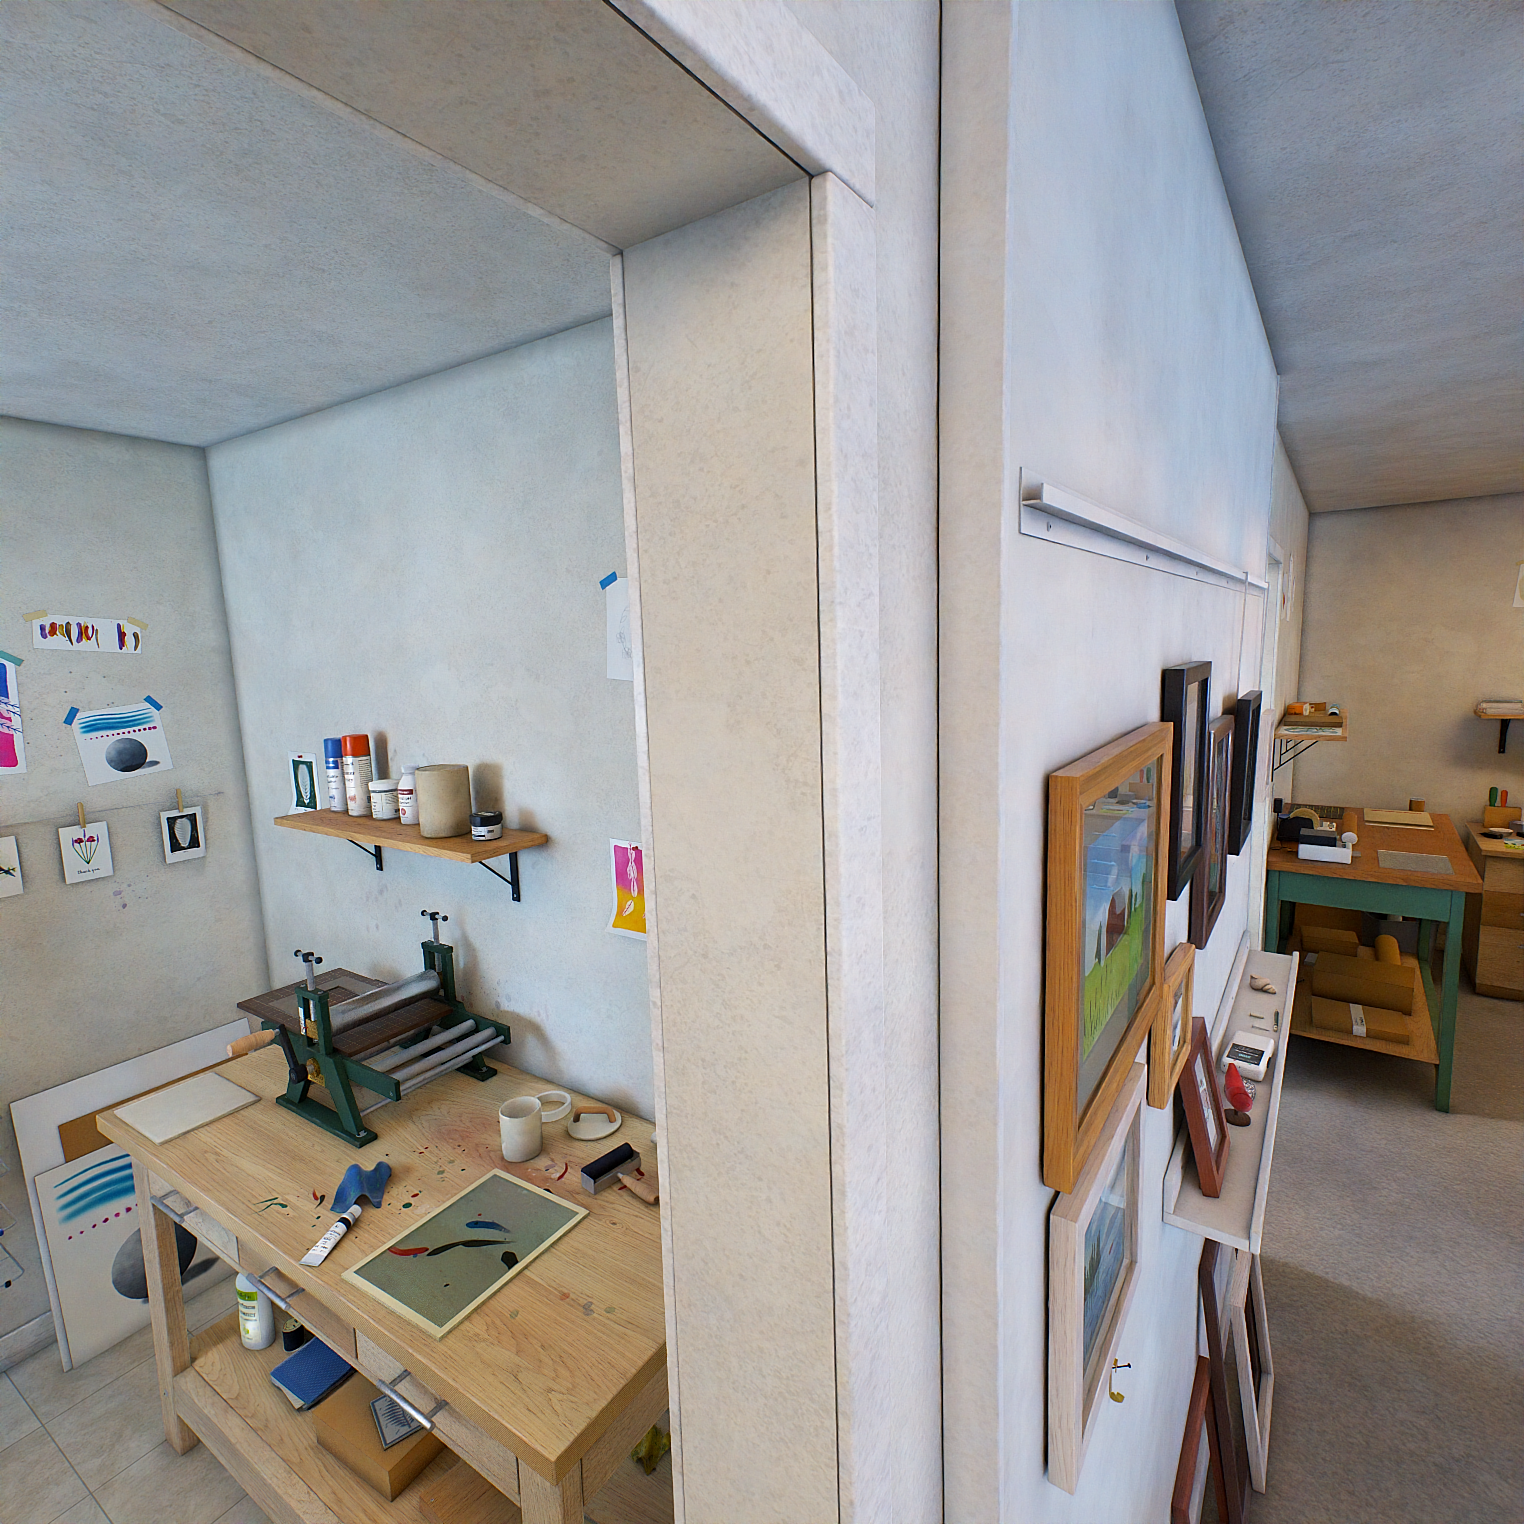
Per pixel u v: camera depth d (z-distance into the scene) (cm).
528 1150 166.7
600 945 181.3
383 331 161.6
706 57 31.7
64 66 89.3
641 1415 126.4
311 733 237.9
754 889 47.2
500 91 33.2
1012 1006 59.9
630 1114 182.1
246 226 121.7
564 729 178.7
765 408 42.6
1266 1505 179.8
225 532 249.7
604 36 30.4
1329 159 113.5
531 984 196.7
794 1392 50.5
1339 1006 352.7
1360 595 470.4
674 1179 54.0
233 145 102.7
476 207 117.4
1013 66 48.5
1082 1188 72.3
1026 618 57.9
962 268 51.2
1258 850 324.6
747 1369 52.5
